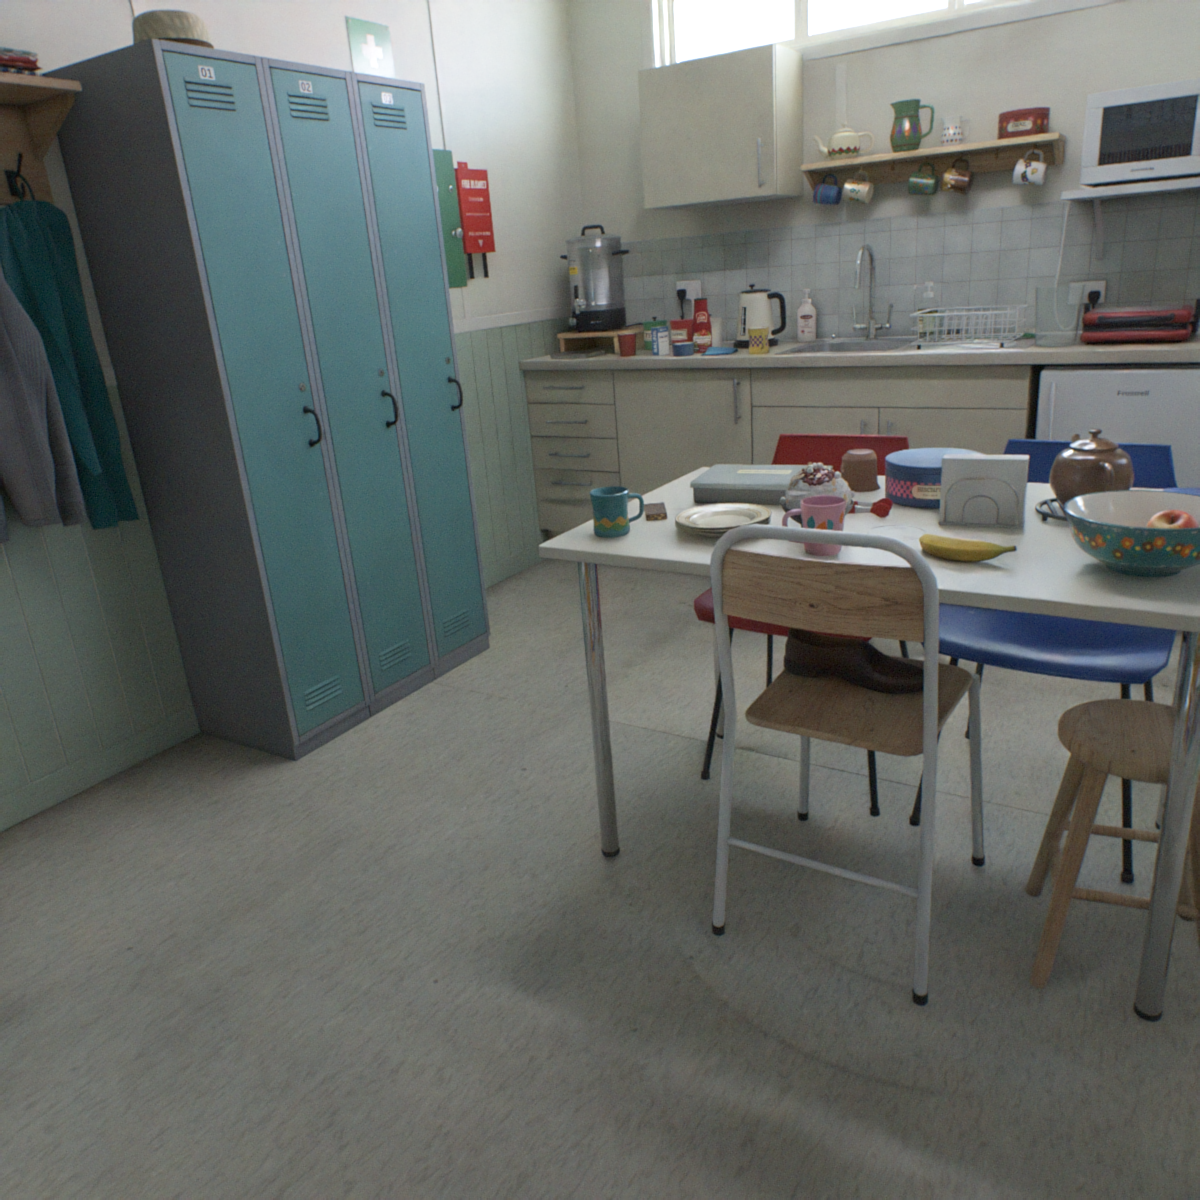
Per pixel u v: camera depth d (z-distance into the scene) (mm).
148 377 2459
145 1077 1620
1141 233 3210
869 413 3331
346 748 2719
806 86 3631
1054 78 3209
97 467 2398
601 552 1802
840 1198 1320
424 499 2976
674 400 3719
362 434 2723
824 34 3612
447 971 1812
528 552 4233
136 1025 1738
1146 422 2875
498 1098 1524
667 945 1835
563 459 4092
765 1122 1445
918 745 1587
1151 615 1329
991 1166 1349
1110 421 2925
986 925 1821
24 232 2241
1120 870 1946
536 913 1956
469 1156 1427
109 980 1860
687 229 4063
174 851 2277
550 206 4090
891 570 1442
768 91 3423
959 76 3354
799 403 3454
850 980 1711
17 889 2176
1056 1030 1569
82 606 2534
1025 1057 1523
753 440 3596
